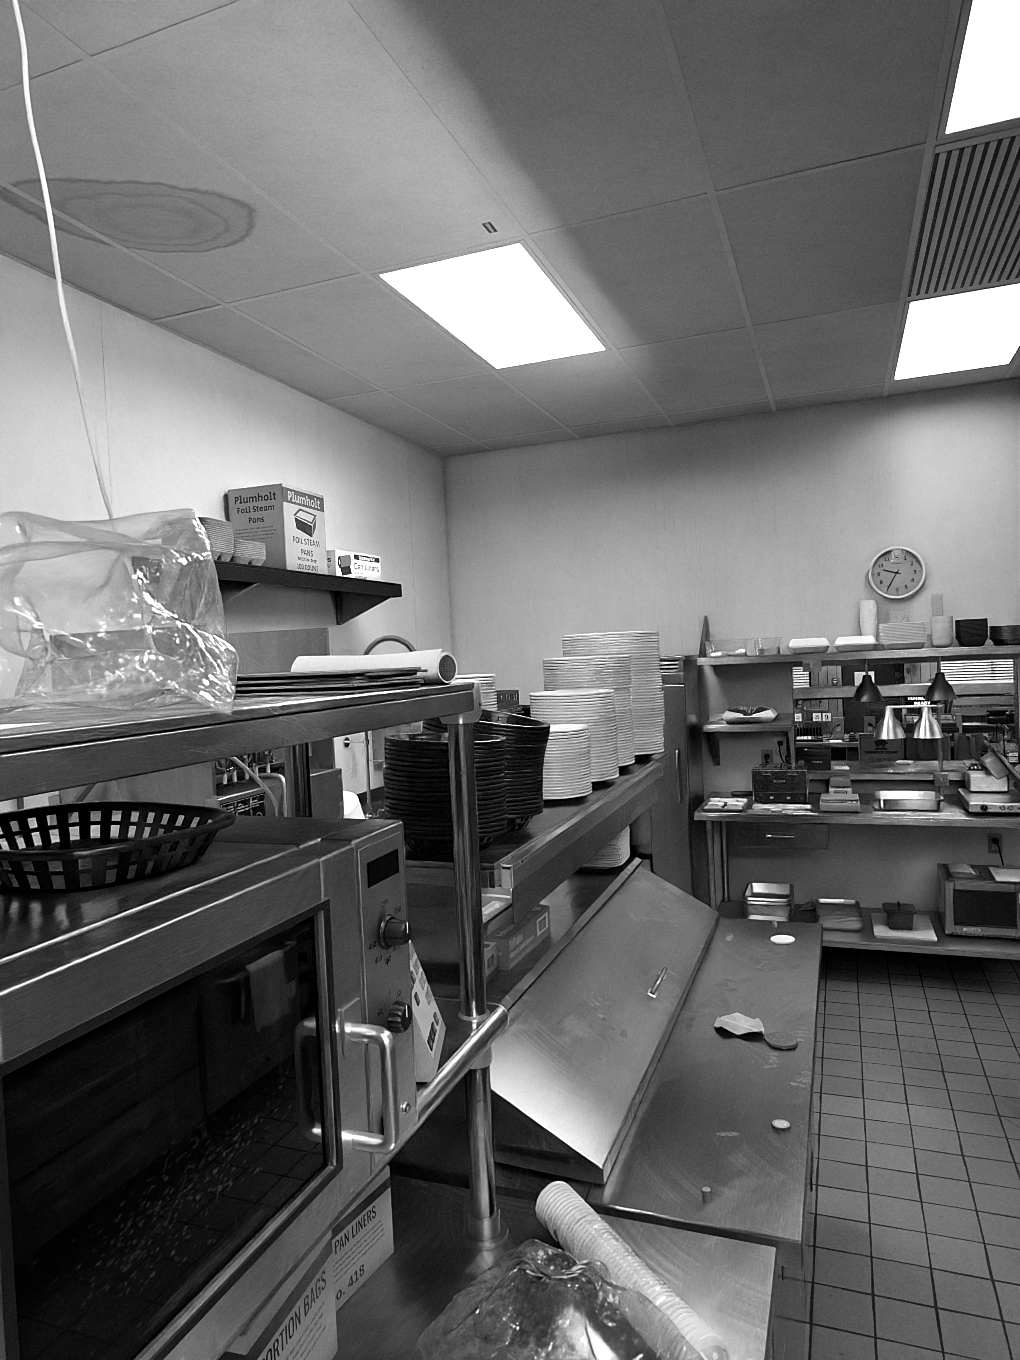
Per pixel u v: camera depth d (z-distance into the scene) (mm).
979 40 2044
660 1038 1944
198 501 3689
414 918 1515
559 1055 1713
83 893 725
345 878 869
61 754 616
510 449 5846
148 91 2084
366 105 2174
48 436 2995
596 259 3089
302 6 1838
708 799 5041
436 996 1506
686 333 3861
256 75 2045
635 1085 1730
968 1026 4055
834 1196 2860
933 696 4845
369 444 5065
